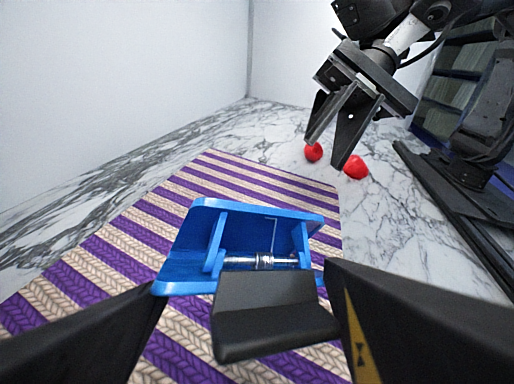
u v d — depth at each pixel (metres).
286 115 0.659
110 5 0.264
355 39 0.181
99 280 0.153
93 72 0.259
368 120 0.113
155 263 0.172
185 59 0.431
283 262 0.069
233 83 0.694
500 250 0.212
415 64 0.624
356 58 0.132
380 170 0.389
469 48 1.557
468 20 0.178
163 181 0.277
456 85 1.725
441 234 0.250
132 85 0.318
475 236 0.230
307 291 0.057
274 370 0.122
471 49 1.533
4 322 0.122
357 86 0.132
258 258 0.064
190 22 0.425
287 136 0.491
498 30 0.260
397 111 0.134
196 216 0.070
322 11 0.652
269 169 0.339
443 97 1.774
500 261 0.198
